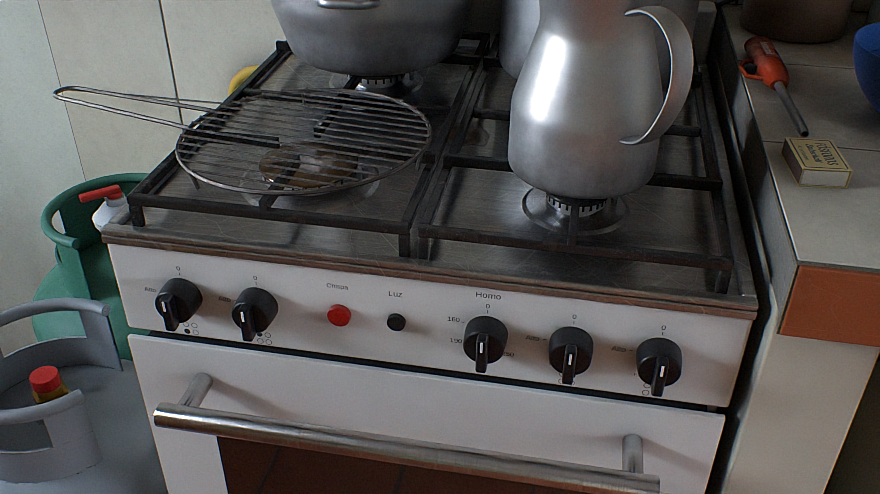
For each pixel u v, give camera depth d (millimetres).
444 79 998
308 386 748
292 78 997
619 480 661
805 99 801
